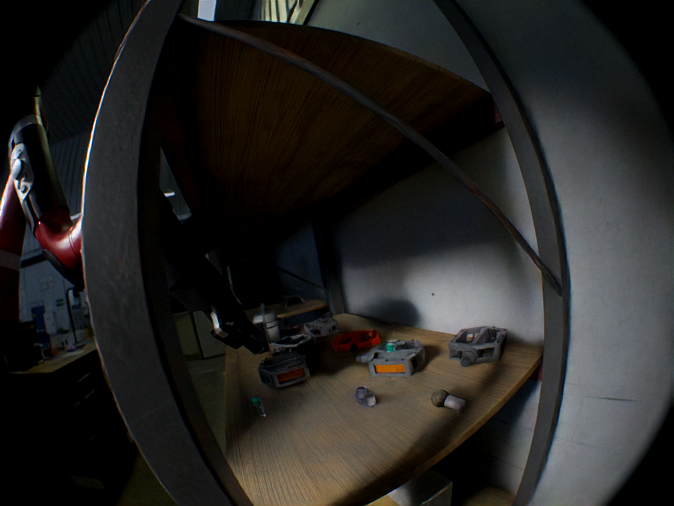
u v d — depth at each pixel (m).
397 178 0.555
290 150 0.406
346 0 0.603
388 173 0.575
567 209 0.278
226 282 1.913
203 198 0.500
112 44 1.639
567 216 0.280
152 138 0.089
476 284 0.473
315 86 0.248
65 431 0.523
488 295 0.448
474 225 0.455
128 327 0.073
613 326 0.216
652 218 0.144
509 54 0.270
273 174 0.496
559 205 0.289
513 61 0.271
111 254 0.071
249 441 0.244
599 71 0.143
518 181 0.348
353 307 1.001
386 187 0.619
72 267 0.190
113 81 0.066
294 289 1.819
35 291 2.444
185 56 0.141
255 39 0.104
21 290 2.150
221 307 0.334
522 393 0.376
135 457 1.084
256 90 0.229
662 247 0.132
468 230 0.471
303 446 0.232
